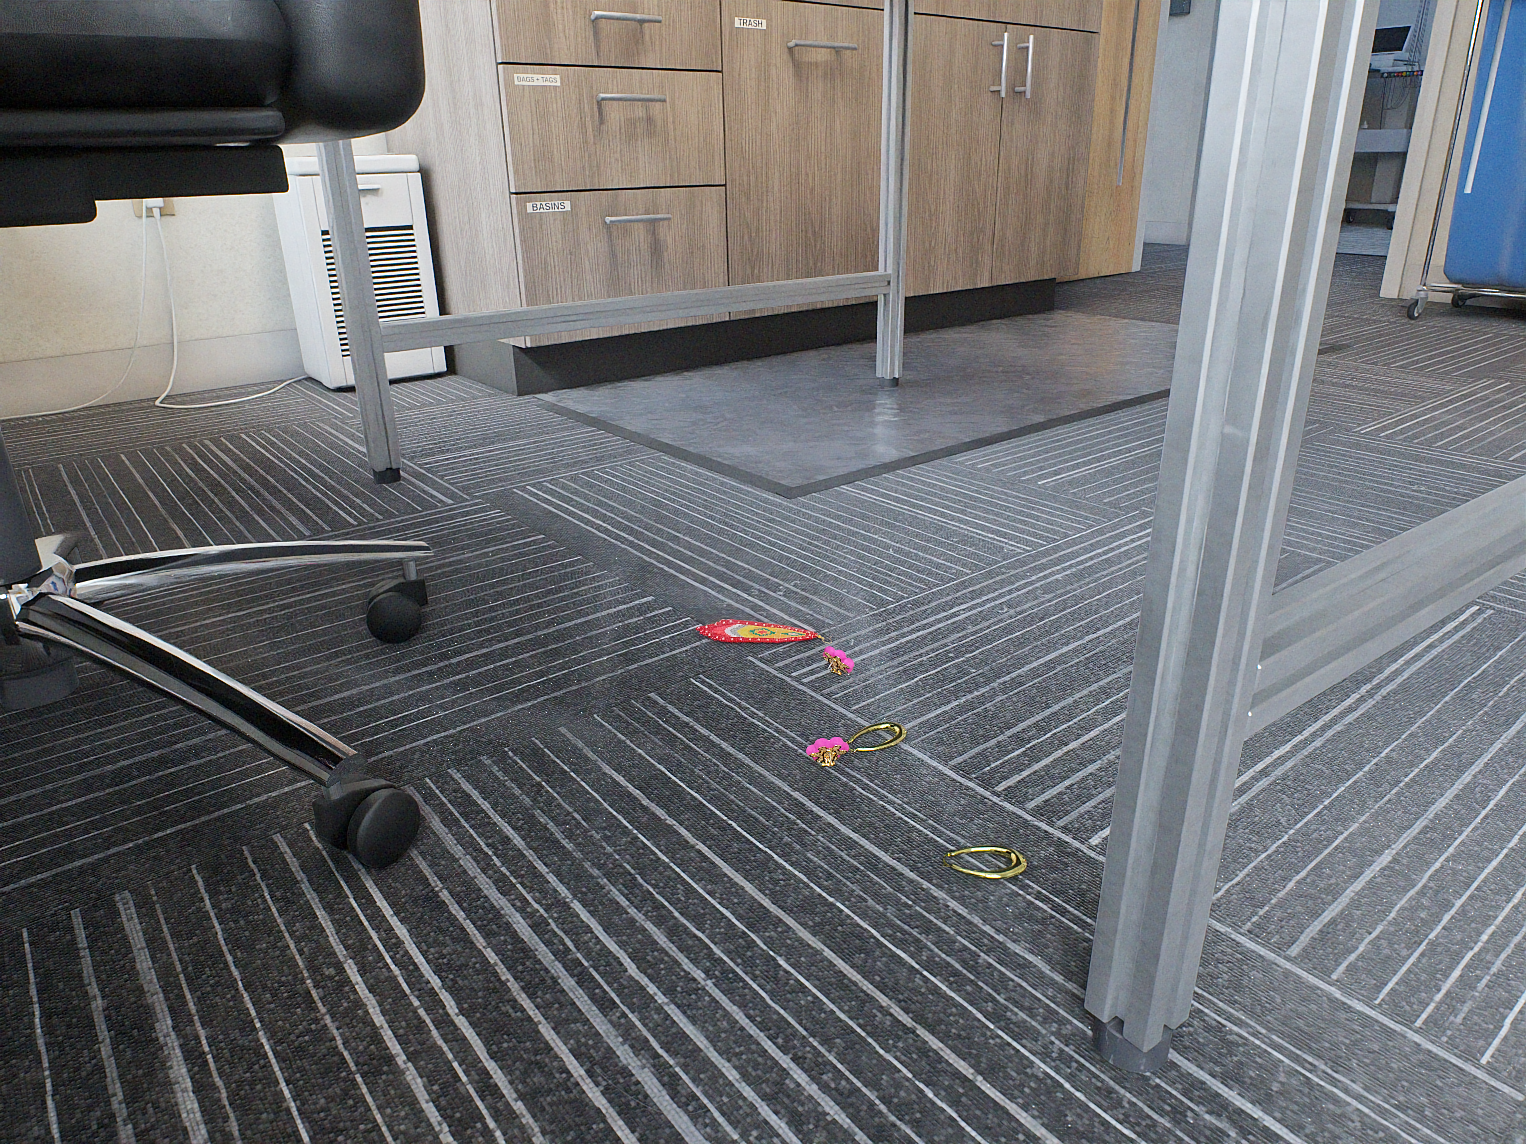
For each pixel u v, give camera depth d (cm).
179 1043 51.5
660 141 188.4
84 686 87.7
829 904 60.7
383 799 63.1
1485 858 63.2
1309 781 71.5
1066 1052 50.3
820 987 54.6
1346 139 33.7
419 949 57.7
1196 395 37.4
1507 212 245.4
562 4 169.5
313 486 141.7
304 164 183.2
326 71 53.7
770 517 126.1
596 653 92.2
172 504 135.3
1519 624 94.4
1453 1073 48.4
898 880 62.6
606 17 170.6
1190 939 46.7
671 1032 51.9
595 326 153.7
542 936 58.5
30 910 61.0
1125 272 369.6
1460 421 165.4
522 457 153.7
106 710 83.7
